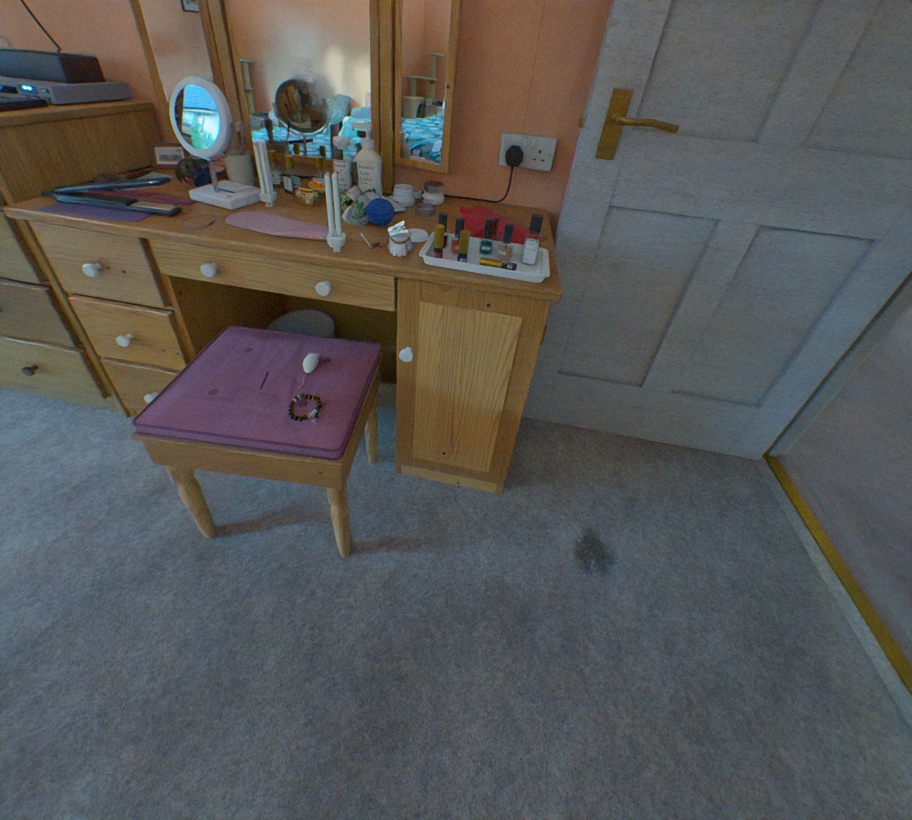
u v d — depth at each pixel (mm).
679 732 732
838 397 1582
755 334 1060
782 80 770
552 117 998
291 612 838
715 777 688
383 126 1014
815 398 1155
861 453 1343
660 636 855
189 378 805
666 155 860
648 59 777
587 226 969
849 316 977
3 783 621
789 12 718
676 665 815
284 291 828
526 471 1176
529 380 843
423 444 1009
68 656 751
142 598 837
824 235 903
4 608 804
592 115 843
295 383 814
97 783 628
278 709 715
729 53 762
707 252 954
